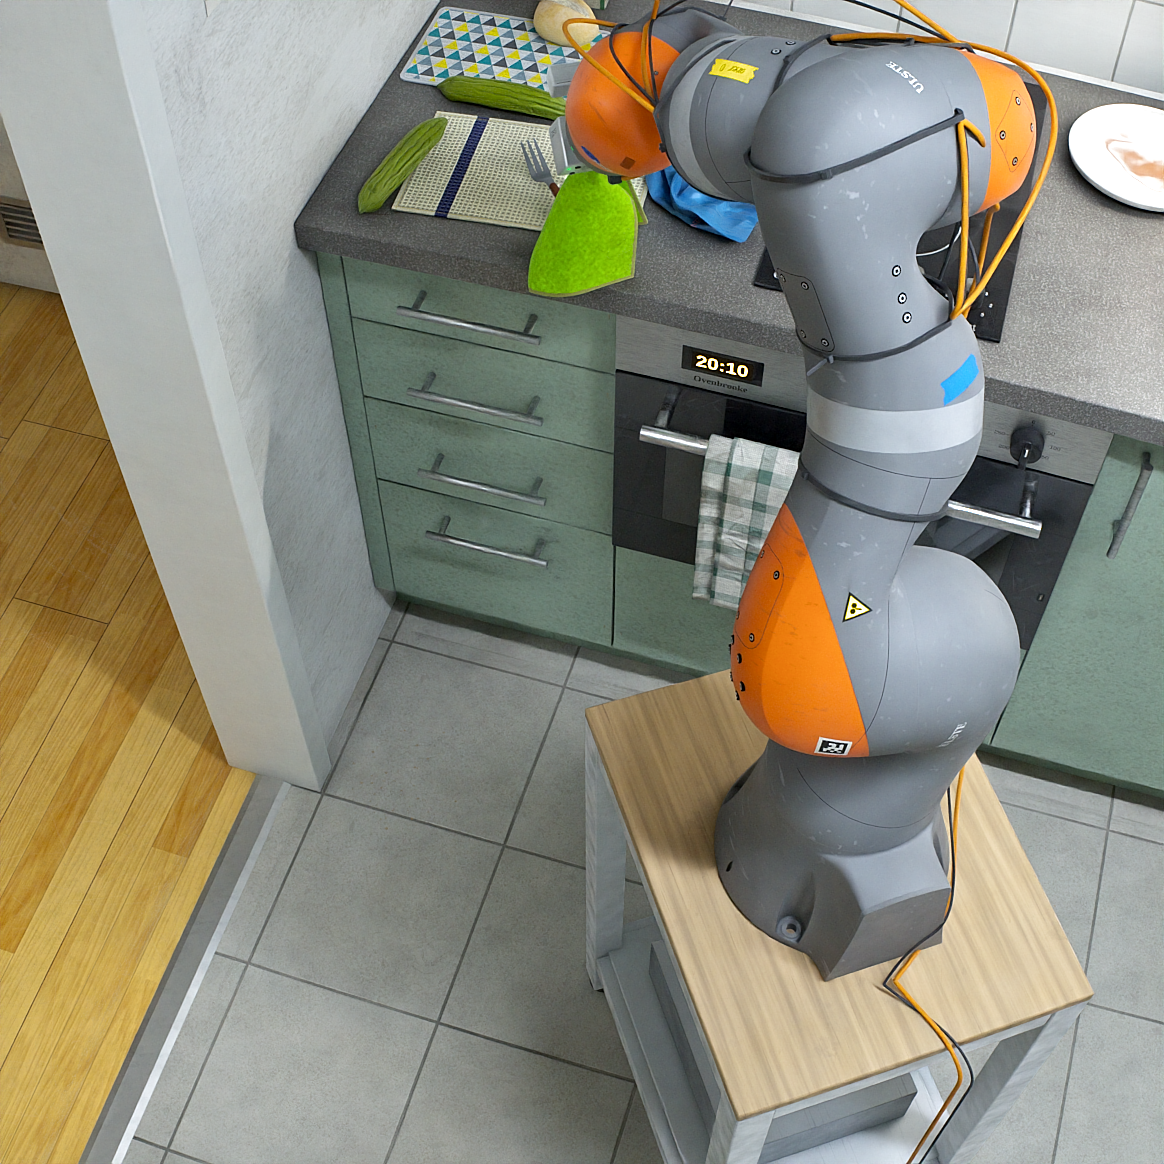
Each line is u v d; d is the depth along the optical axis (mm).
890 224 1063
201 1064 2224
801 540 1220
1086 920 2372
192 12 1483
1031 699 2271
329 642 2399
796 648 1237
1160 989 2310
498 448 2166
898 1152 2023
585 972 2316
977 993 1533
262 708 2295
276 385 1949
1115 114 1997
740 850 1554
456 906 2370
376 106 1988
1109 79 2047
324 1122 2182
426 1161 2156
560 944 2340
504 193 1889
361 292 1988
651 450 2038
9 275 3064
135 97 1391
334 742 2522
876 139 1031
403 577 2496
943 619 1240
